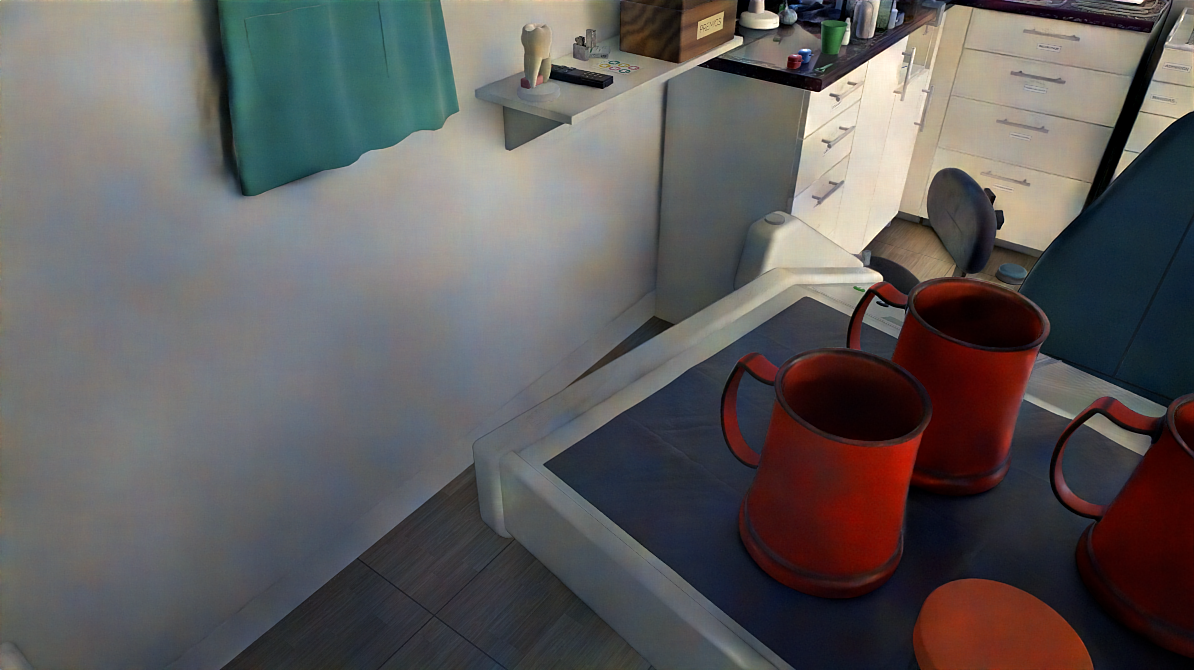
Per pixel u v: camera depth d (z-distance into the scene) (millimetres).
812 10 2457
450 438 2062
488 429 2179
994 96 2848
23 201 1084
